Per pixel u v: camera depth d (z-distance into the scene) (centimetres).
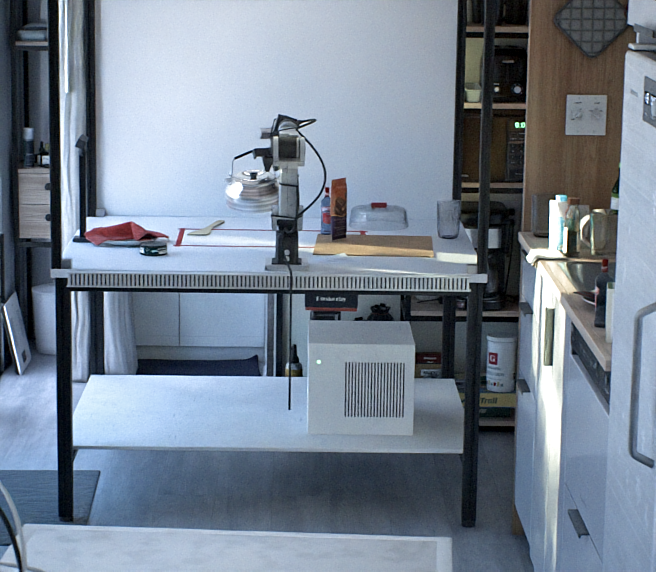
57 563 321.2
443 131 659.3
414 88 656.3
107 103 655.9
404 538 336.6
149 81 654.6
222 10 650.2
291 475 634.3
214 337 787.9
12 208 787.4
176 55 653.0
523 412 553.5
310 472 638.0
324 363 593.2
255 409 626.1
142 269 566.8
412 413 596.7
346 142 659.6
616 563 388.3
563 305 464.3
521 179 668.1
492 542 570.3
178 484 622.6
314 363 593.1
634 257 371.8
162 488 618.1
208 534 337.1
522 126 664.4
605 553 402.0
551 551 490.9
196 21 650.8
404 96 656.8
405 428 597.6
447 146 660.3
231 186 593.4
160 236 609.1
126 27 650.9
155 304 784.8
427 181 662.6
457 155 658.6
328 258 588.6
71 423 576.6
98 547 329.5
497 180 668.2
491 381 689.2
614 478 391.9
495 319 680.9
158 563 321.9
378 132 659.1
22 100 809.7
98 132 657.8
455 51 654.0
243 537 335.8
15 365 761.9
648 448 355.0
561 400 475.8
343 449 582.7
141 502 603.3
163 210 663.4
